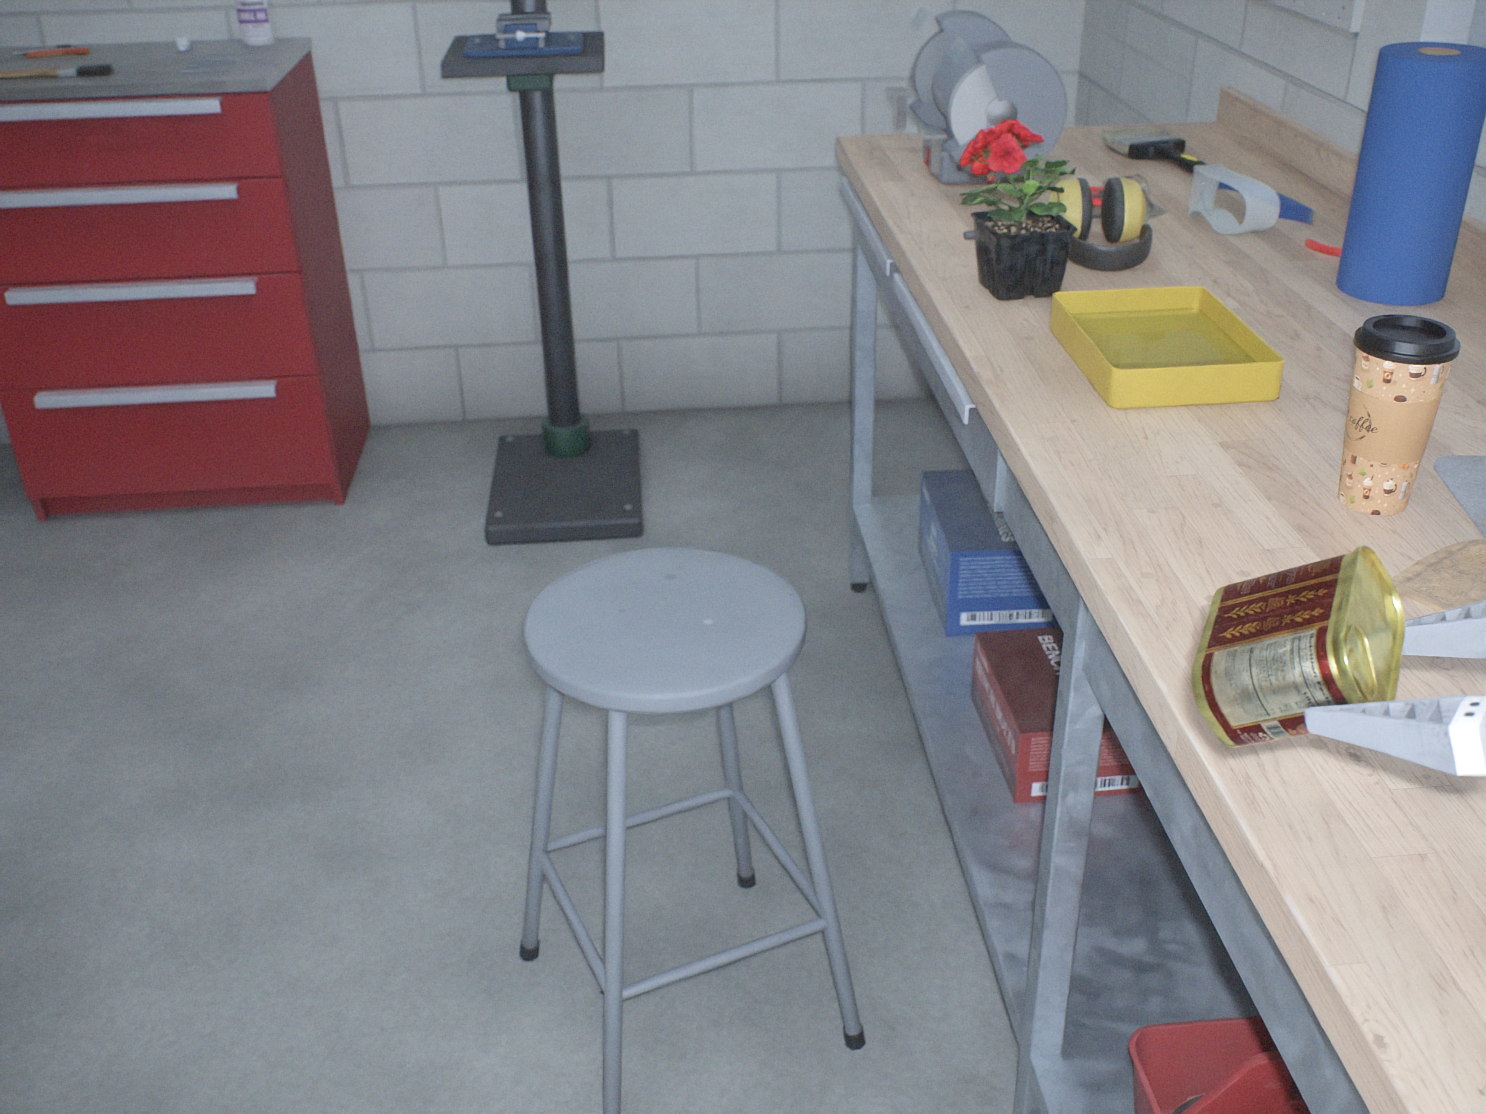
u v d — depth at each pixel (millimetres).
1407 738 665
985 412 1527
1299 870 866
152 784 2405
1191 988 1708
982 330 1669
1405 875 861
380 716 2563
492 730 2520
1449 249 1693
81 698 2630
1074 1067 1609
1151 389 1452
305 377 3111
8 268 2943
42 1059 1900
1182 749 1002
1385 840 888
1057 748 1436
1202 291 1654
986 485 1670
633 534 3115
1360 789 931
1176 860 1903
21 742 2515
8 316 2991
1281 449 1377
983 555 2316
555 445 3359
